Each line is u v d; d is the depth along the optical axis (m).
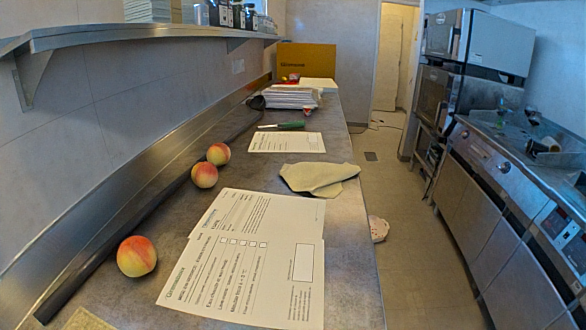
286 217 0.579
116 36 0.328
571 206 0.547
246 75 1.709
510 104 1.422
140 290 0.380
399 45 4.202
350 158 0.861
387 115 4.542
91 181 0.498
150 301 0.362
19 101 0.283
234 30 0.874
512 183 0.931
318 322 0.347
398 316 1.142
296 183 0.697
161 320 0.333
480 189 1.205
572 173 0.758
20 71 0.264
